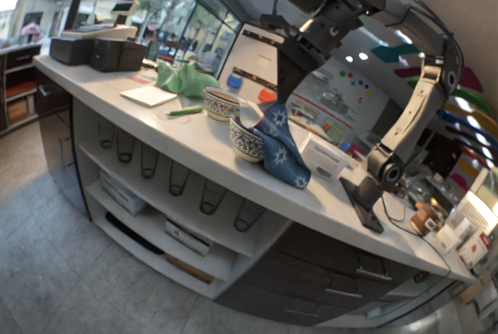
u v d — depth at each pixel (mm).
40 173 656
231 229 530
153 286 690
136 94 333
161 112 330
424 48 194
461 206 715
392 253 295
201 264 610
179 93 486
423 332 694
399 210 522
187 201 542
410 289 541
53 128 430
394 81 4069
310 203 292
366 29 2387
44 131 472
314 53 201
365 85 5998
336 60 5856
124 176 484
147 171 556
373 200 341
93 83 300
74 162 469
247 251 484
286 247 394
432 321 818
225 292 590
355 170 651
